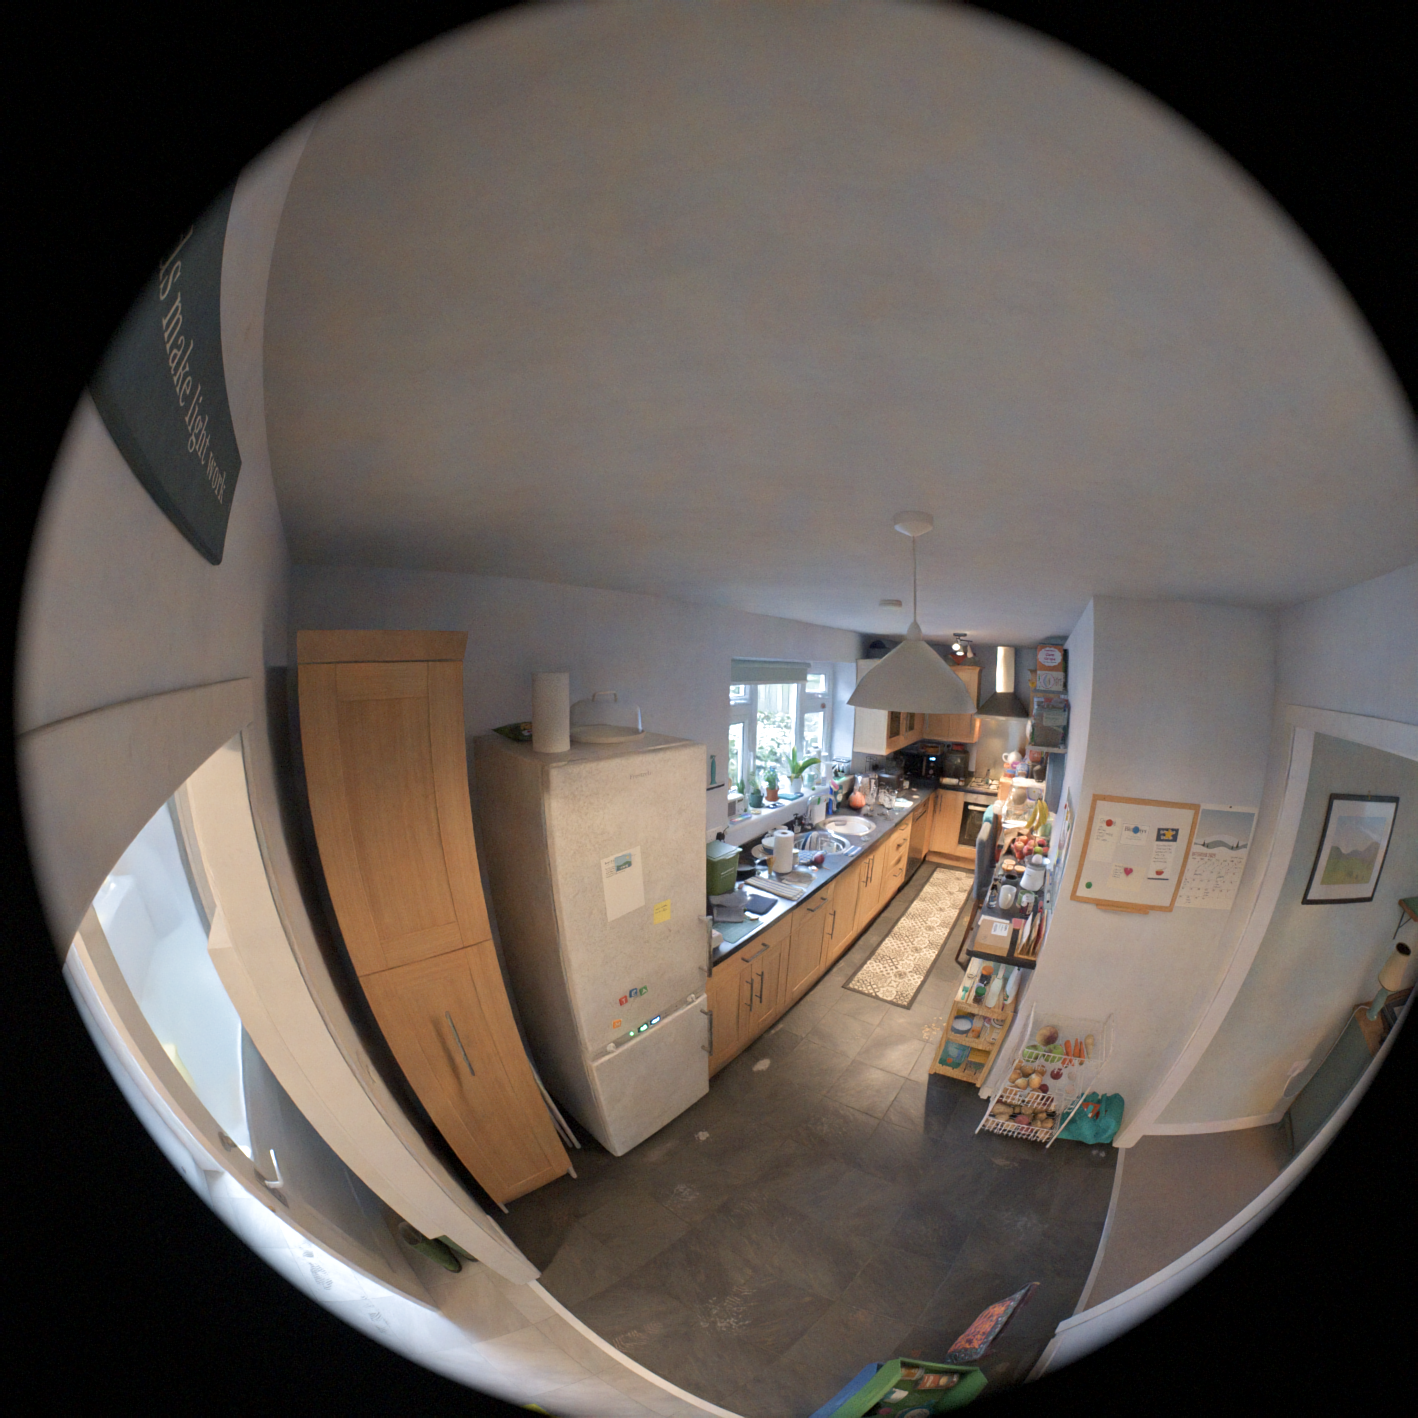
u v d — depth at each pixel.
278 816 0.557
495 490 0.689
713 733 2.535
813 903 2.413
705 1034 1.624
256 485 0.305
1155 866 1.153
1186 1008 0.949
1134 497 0.510
